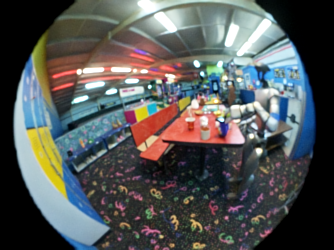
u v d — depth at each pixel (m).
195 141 0.698
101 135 2.224
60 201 0.160
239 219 0.359
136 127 1.063
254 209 0.347
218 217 0.507
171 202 0.840
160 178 1.232
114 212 0.694
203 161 1.022
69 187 0.424
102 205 0.758
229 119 0.482
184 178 1.154
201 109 1.616
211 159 1.366
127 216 0.668
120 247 0.239
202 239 0.329
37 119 0.240
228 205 0.586
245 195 0.582
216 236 0.305
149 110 3.425
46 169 0.183
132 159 1.771
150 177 1.275
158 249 0.287
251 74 3.761
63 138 1.267
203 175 1.109
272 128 0.239
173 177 1.212
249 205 0.436
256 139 0.474
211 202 0.710
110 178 1.284
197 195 0.856
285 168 0.400
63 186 0.310
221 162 1.233
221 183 0.898
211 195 0.795
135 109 2.768
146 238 0.415
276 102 0.227
